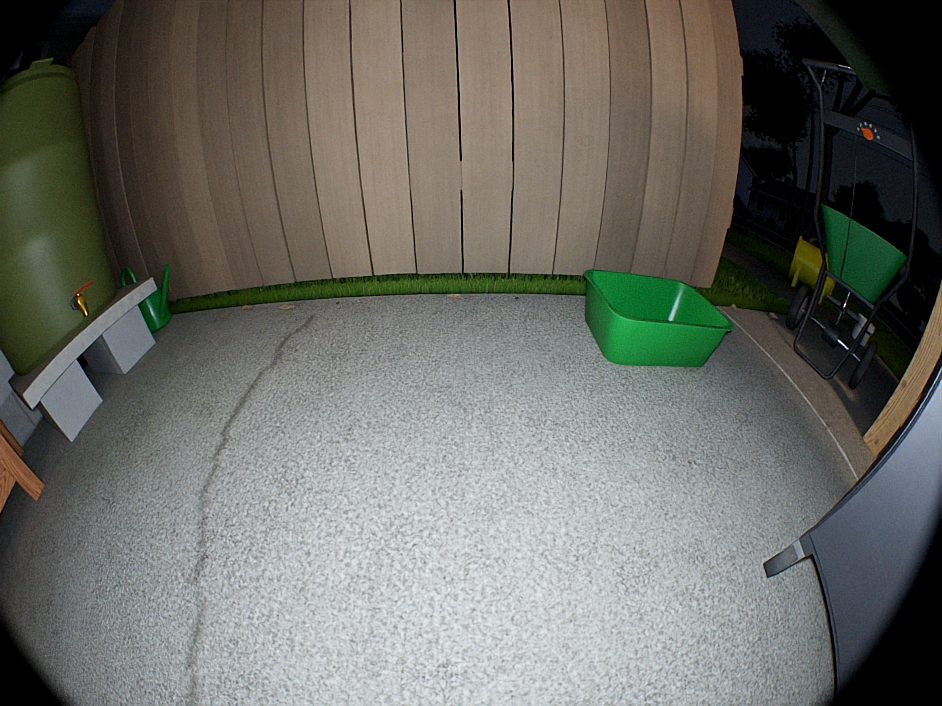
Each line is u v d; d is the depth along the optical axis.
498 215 0.808
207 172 0.685
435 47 0.509
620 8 0.348
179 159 0.636
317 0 0.376
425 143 0.687
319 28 0.446
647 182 0.692
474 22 0.455
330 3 0.391
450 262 0.902
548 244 0.849
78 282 0.369
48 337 0.286
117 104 0.385
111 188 0.615
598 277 0.710
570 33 0.445
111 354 0.561
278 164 0.708
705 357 0.540
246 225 0.819
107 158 0.521
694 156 0.599
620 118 0.591
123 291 0.598
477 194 0.773
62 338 0.334
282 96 0.574
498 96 0.596
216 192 0.735
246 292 0.993
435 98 0.606
